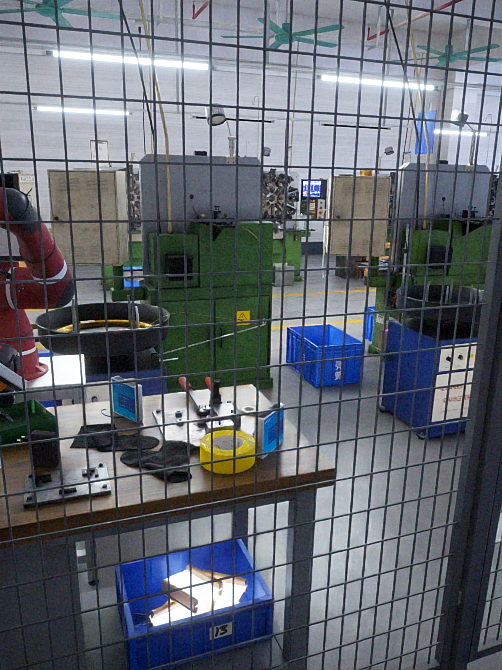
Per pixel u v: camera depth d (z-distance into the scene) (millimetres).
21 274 1687
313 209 8209
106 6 9056
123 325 2867
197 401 1608
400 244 4398
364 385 4098
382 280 4420
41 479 1226
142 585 1701
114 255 3570
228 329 3782
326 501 2593
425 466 2931
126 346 2397
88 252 3564
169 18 6827
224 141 10374
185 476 1268
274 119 7609
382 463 2956
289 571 1436
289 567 1434
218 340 3777
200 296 3662
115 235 3535
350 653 1752
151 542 2276
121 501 1168
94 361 2582
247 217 3895
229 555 1793
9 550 1138
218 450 1297
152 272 3601
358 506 2557
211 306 1053
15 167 9265
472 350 3165
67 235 3535
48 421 1461
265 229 3706
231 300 3734
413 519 2464
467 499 1420
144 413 1613
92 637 1576
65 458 1344
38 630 1248
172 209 3697
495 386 1340
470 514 1440
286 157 1029
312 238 11534
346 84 10922
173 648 1472
